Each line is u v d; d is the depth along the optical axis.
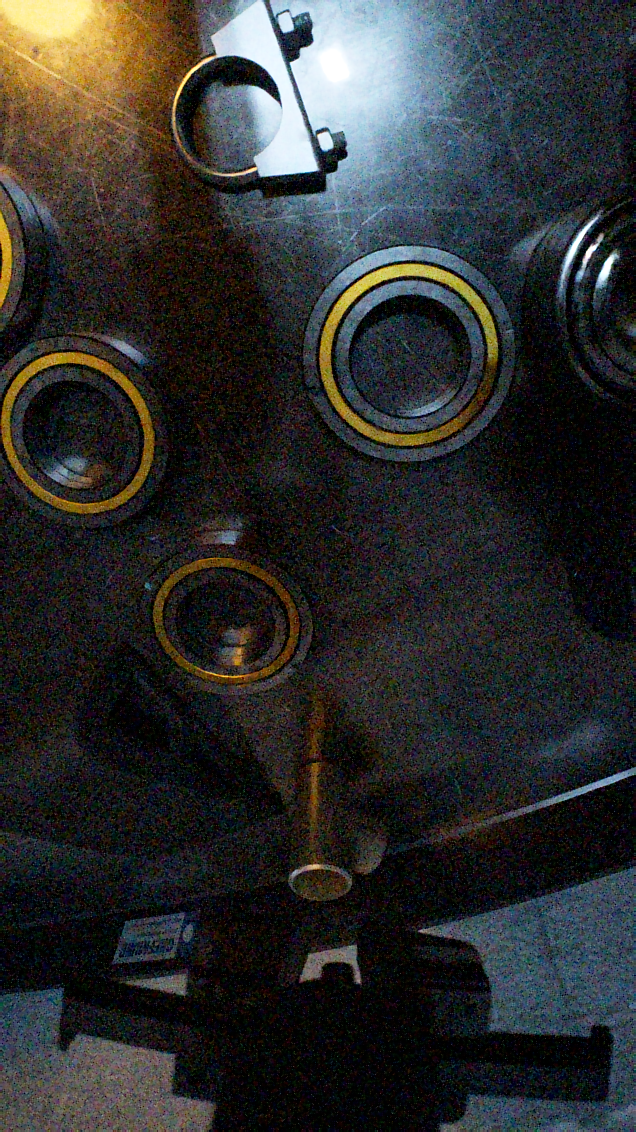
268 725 0.397
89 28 0.226
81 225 0.265
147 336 0.289
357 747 0.404
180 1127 0.323
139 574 0.349
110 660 0.348
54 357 0.274
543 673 0.372
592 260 0.227
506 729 0.394
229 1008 0.148
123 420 0.286
